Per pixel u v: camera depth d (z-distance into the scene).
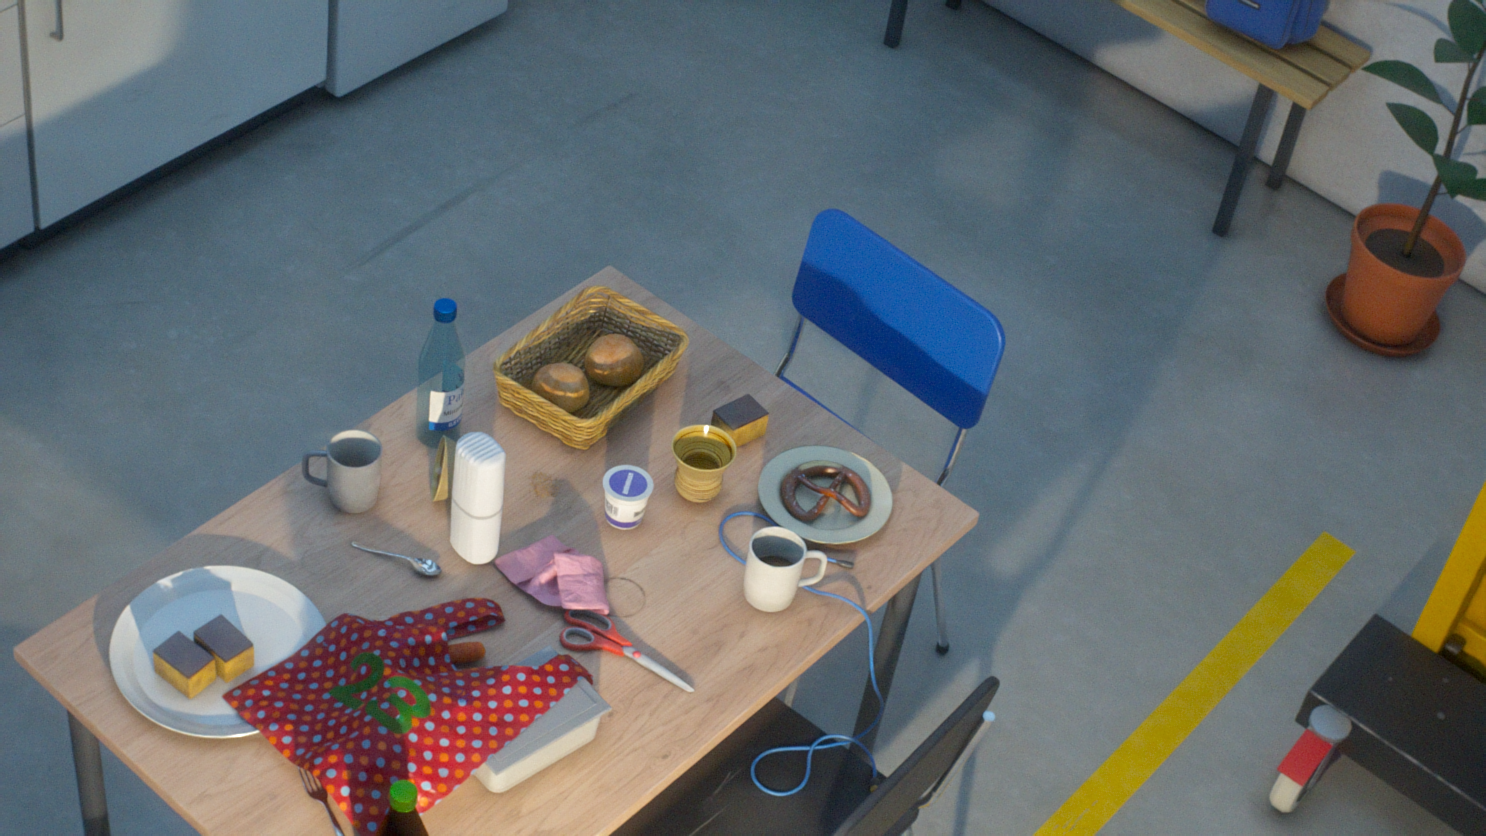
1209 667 4.268
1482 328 5.135
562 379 3.436
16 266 4.663
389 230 4.890
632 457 3.422
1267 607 4.401
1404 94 5.121
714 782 3.368
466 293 4.773
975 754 4.051
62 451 4.300
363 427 3.397
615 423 3.452
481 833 2.896
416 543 3.243
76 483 4.245
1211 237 5.242
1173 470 4.652
